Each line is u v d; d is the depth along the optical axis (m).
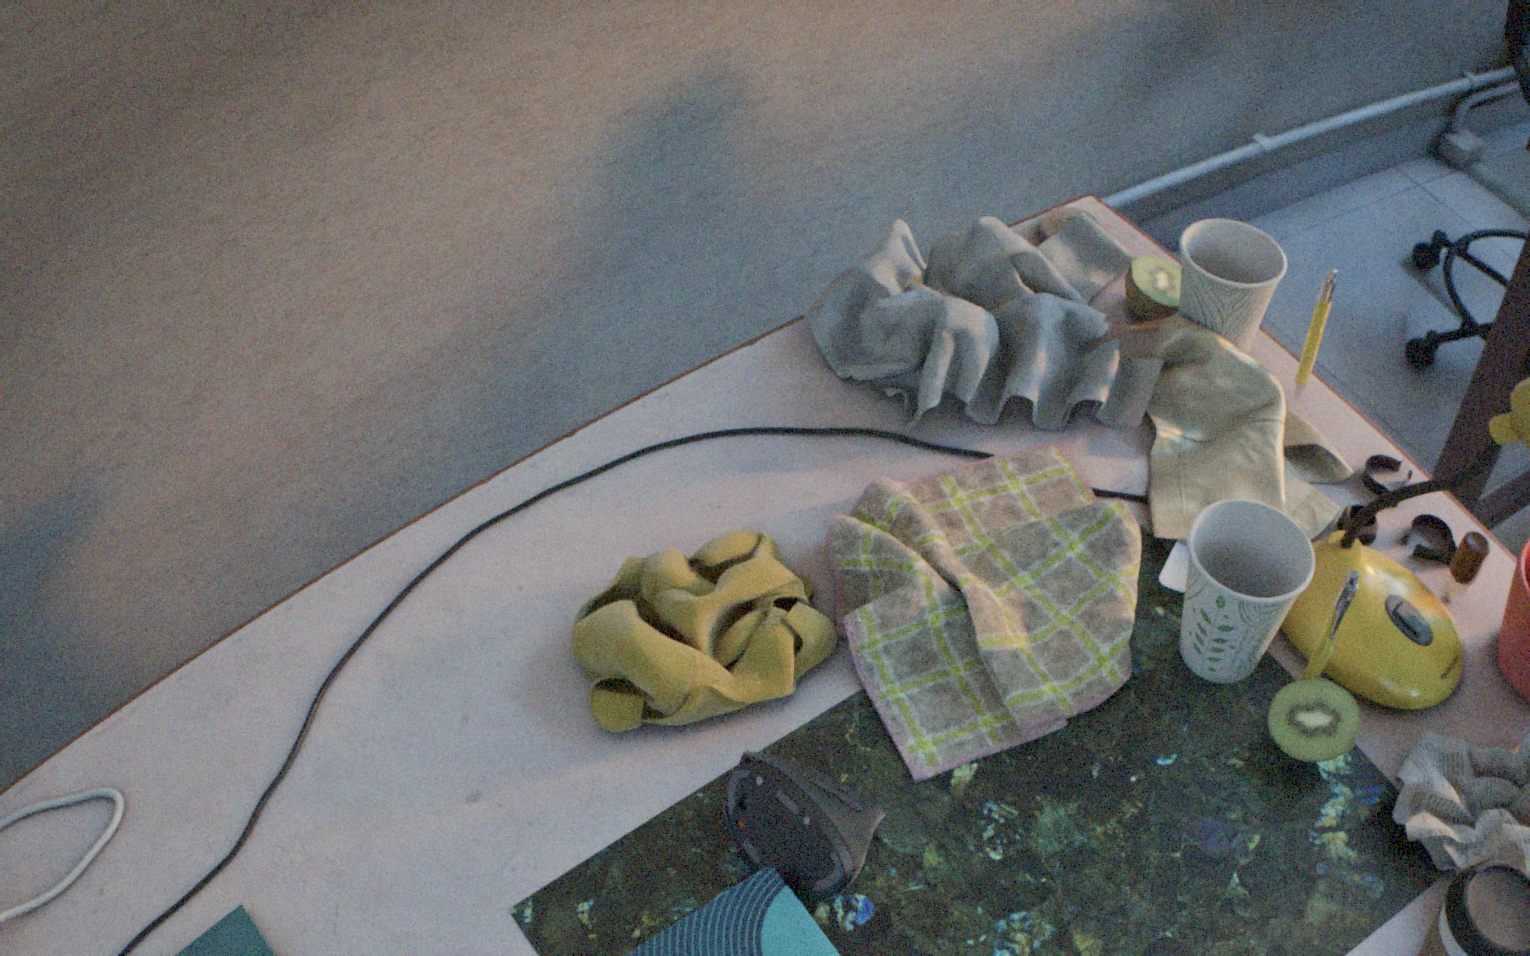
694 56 1.514
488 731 0.977
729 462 1.064
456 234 1.541
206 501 1.621
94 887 0.935
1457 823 0.946
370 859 0.941
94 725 0.987
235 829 0.951
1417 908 0.926
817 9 1.548
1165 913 0.924
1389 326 2.328
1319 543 0.977
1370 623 0.962
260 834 0.949
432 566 1.027
